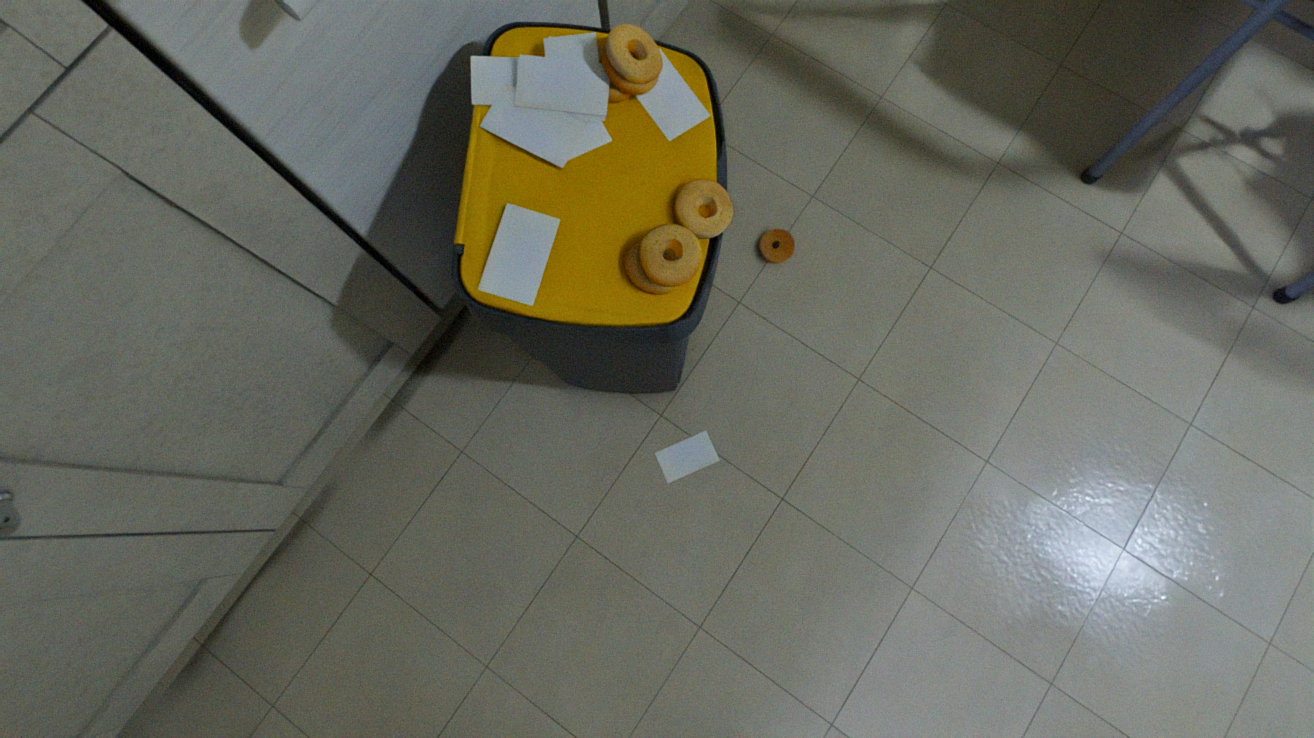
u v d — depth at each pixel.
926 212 1.150
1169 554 1.017
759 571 1.031
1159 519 1.028
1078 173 1.157
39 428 0.545
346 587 1.046
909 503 1.046
